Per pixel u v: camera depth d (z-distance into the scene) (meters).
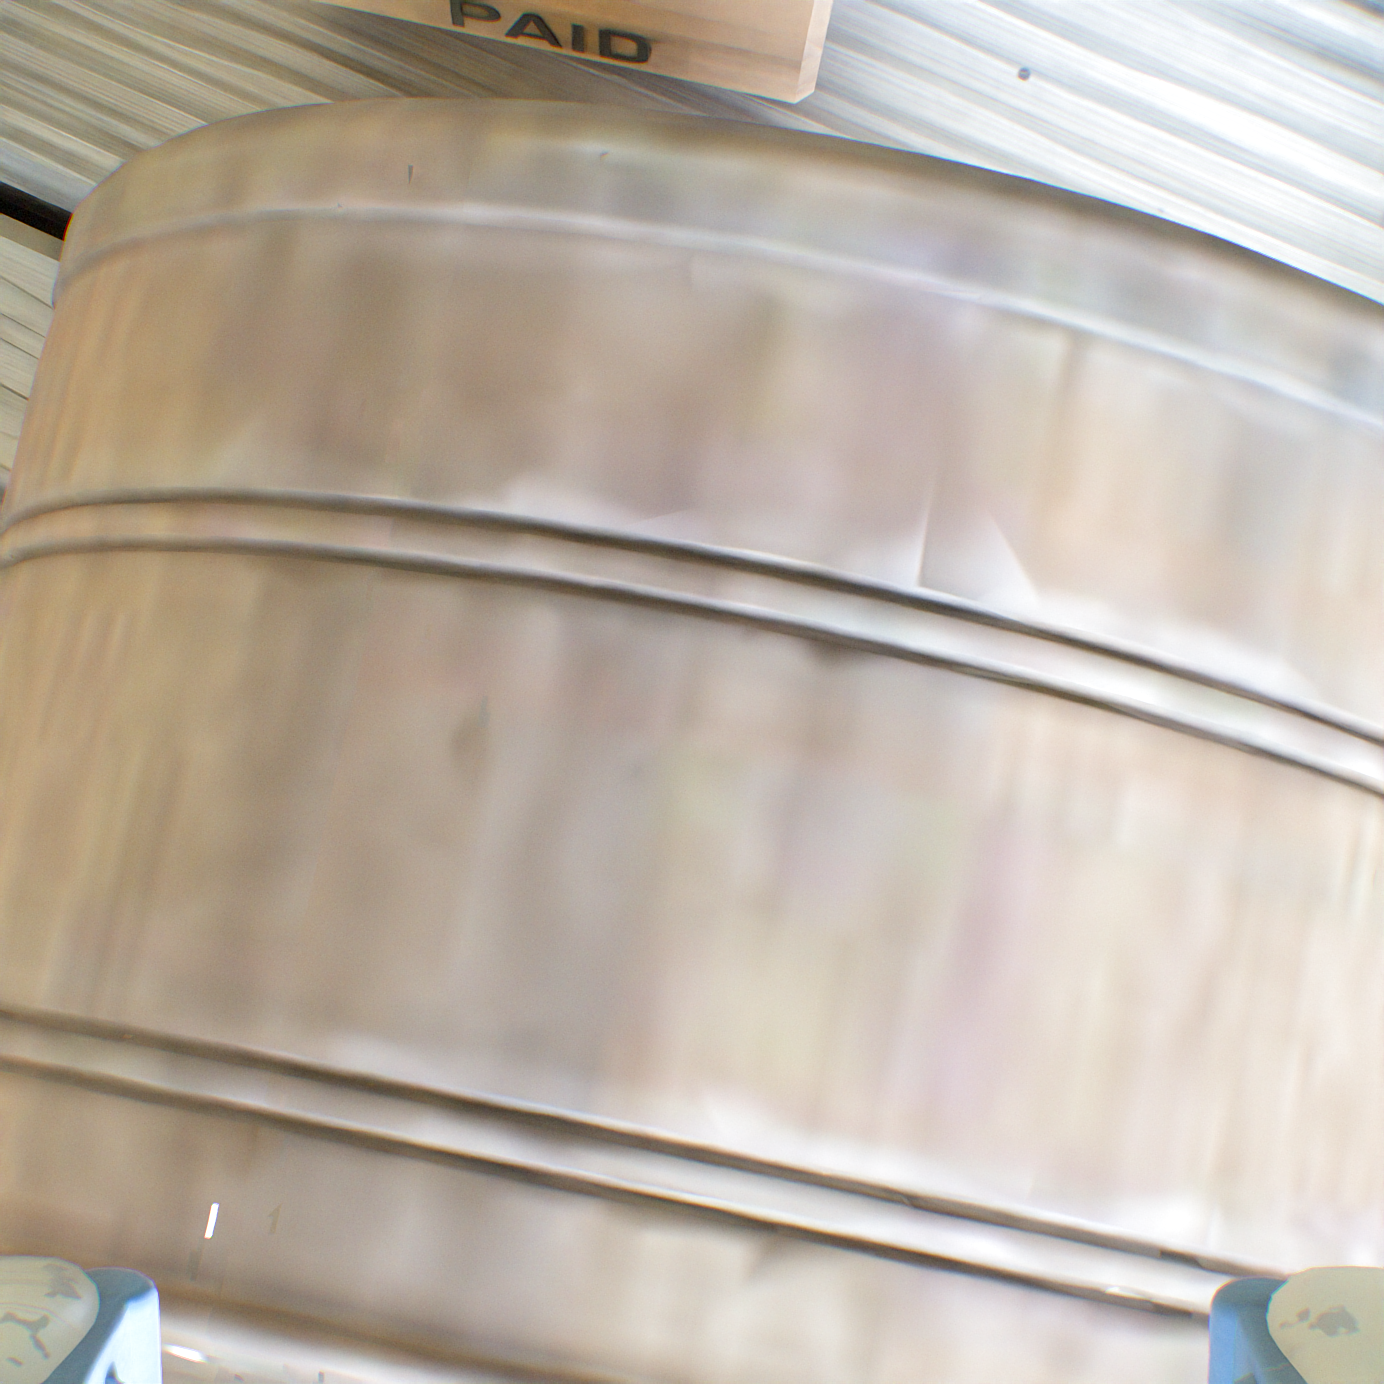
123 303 0.196
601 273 0.175
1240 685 0.177
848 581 0.171
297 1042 0.170
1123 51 0.297
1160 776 0.173
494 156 0.178
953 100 0.296
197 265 0.190
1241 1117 0.175
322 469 0.179
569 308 0.175
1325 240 0.295
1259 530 0.177
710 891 0.167
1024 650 0.171
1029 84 0.296
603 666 0.170
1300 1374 0.115
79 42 0.295
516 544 0.173
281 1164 0.169
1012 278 0.173
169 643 0.182
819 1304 0.164
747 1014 0.166
